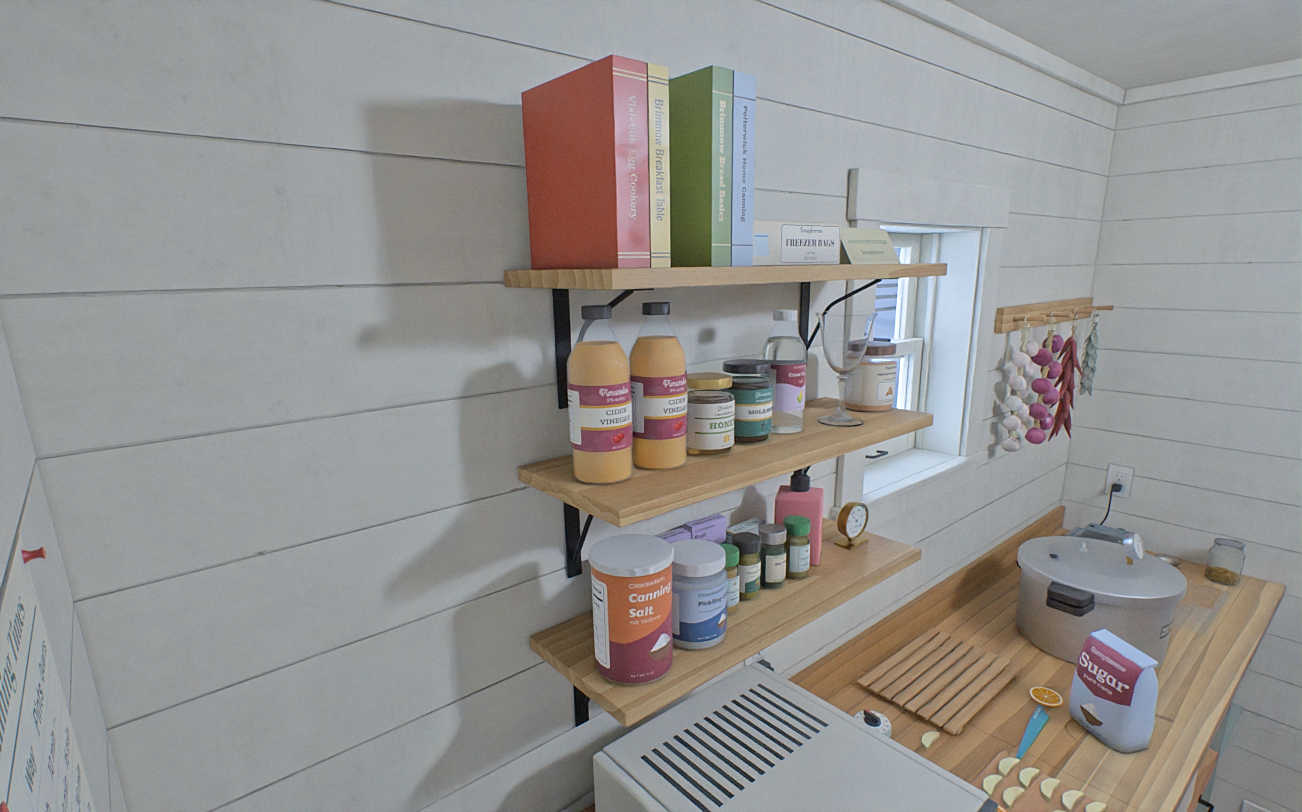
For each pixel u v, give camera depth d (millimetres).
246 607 683
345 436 717
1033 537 2162
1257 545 1941
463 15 719
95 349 569
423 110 709
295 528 700
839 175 1193
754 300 1105
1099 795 1170
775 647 1329
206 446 635
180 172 585
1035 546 1697
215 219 608
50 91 524
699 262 764
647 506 723
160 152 574
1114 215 2070
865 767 871
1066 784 1196
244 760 708
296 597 713
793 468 886
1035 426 1918
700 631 870
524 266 819
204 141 593
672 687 806
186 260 599
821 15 1088
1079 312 1940
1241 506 1954
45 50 518
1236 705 2042
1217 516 2001
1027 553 1667
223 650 676
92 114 542
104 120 547
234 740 698
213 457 640
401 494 769
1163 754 1264
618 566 772
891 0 1177
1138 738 1259
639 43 870
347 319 697
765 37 1015
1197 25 1450
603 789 895
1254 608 1784
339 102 656
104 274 564
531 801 981
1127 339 2099
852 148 1204
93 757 500
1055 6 1328
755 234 888
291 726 734
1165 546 2116
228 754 697
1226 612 1767
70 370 561
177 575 641
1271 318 1834
